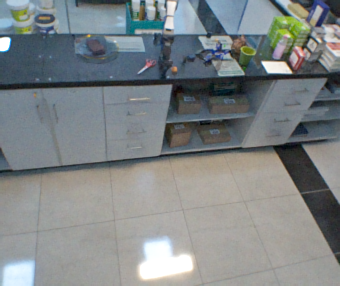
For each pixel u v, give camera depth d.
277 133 2.845
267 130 2.789
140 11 3.813
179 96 2.478
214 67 2.195
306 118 2.864
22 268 2.020
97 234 2.254
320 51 2.341
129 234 2.284
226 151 3.001
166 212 2.449
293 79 2.324
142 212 2.422
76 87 1.929
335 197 2.778
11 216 2.261
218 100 2.537
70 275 2.034
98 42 2.158
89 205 2.407
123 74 1.996
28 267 2.030
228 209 2.545
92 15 4.572
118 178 2.616
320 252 2.379
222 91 2.686
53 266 2.058
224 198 2.615
